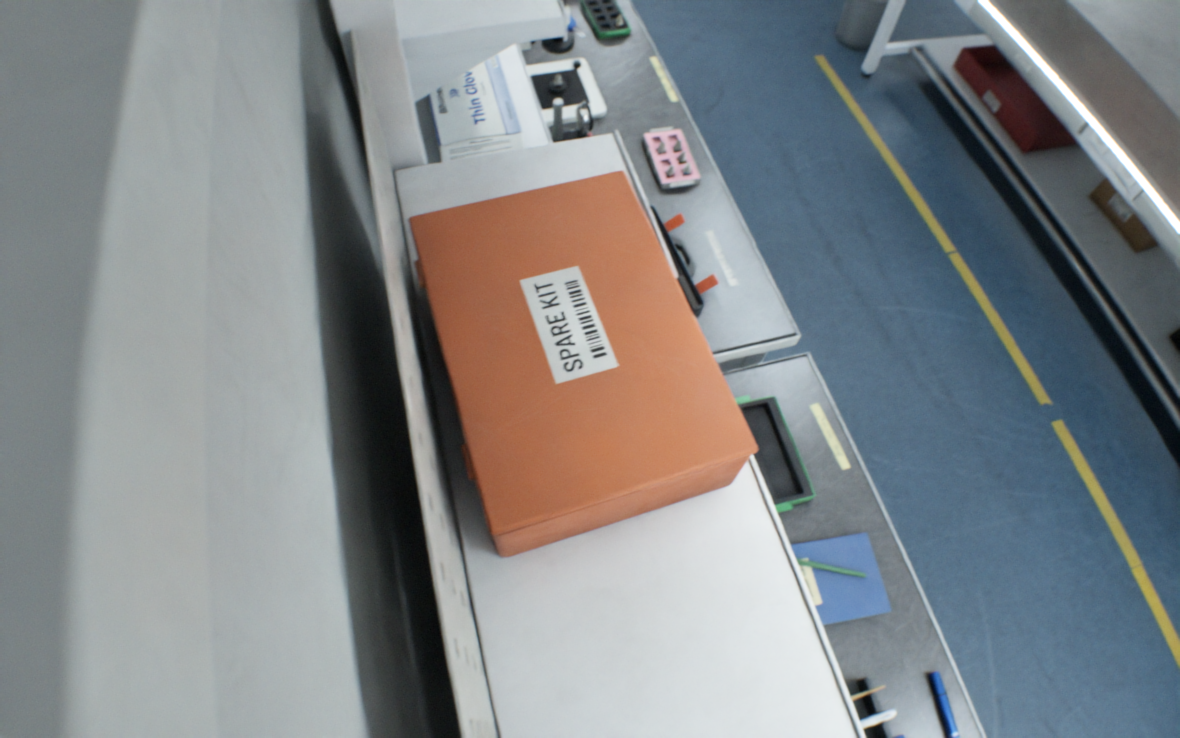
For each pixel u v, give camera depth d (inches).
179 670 5.67
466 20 29.93
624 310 19.14
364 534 15.48
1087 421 94.00
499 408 17.47
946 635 78.78
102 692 4.47
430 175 25.12
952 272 106.54
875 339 99.55
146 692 5.05
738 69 129.24
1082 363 98.98
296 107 18.26
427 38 29.42
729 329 59.66
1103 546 84.65
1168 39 11.81
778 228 109.48
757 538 18.82
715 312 60.50
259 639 8.04
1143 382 97.73
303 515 11.16
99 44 7.59
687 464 16.91
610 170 25.59
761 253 106.76
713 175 68.88
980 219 112.64
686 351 18.55
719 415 17.62
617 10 81.06
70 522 4.79
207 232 9.42
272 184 13.88
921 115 125.31
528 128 41.64
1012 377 97.23
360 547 14.77
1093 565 83.35
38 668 4.24
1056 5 12.39
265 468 9.82
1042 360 98.94
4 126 6.87
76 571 4.64
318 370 14.59
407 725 14.95
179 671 5.66
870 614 47.49
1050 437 92.52
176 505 6.44
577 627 17.47
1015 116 110.06
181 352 7.37
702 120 121.51
